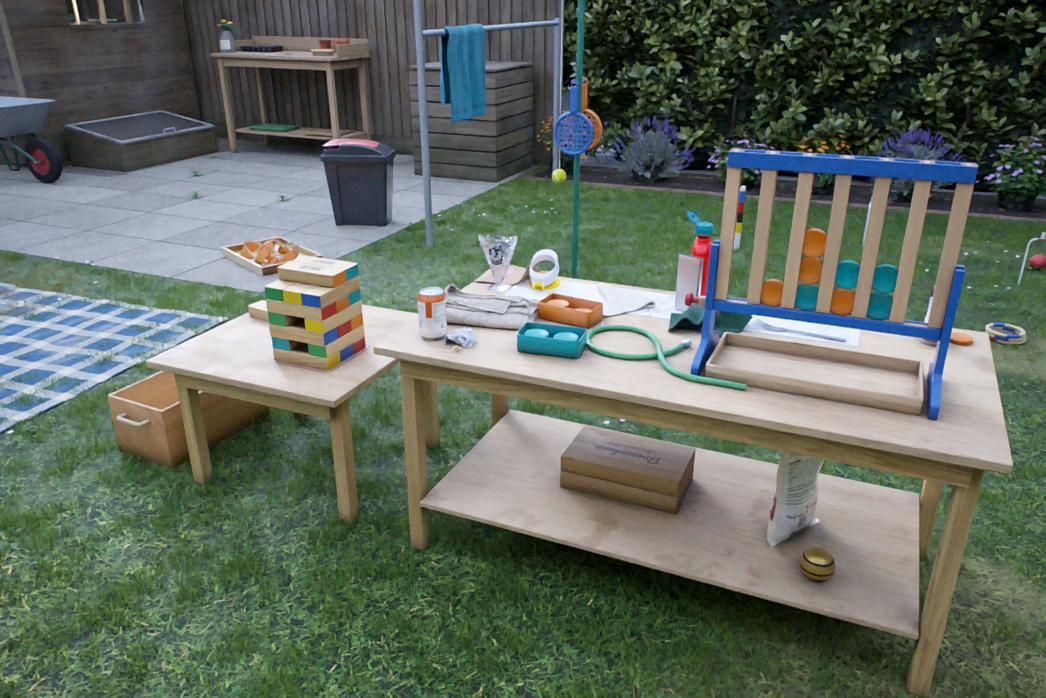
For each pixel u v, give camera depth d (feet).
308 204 19.005
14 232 16.765
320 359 7.267
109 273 14.201
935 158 18.429
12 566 7.019
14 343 11.421
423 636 6.211
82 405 9.696
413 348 6.238
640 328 6.479
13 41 21.474
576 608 6.481
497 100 20.490
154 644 6.102
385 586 6.733
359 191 16.935
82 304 12.869
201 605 6.545
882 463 5.124
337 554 7.120
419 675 5.789
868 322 5.397
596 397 5.791
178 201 19.241
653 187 20.585
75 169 22.731
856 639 6.179
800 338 6.390
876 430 5.047
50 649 6.132
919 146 18.643
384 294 13.307
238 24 25.799
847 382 5.621
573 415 9.435
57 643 6.187
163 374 9.040
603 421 9.300
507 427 8.086
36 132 22.403
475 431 9.092
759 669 5.890
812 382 5.416
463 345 6.253
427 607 6.500
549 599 6.567
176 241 16.142
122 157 22.263
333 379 7.123
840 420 5.164
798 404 5.365
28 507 7.818
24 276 14.186
